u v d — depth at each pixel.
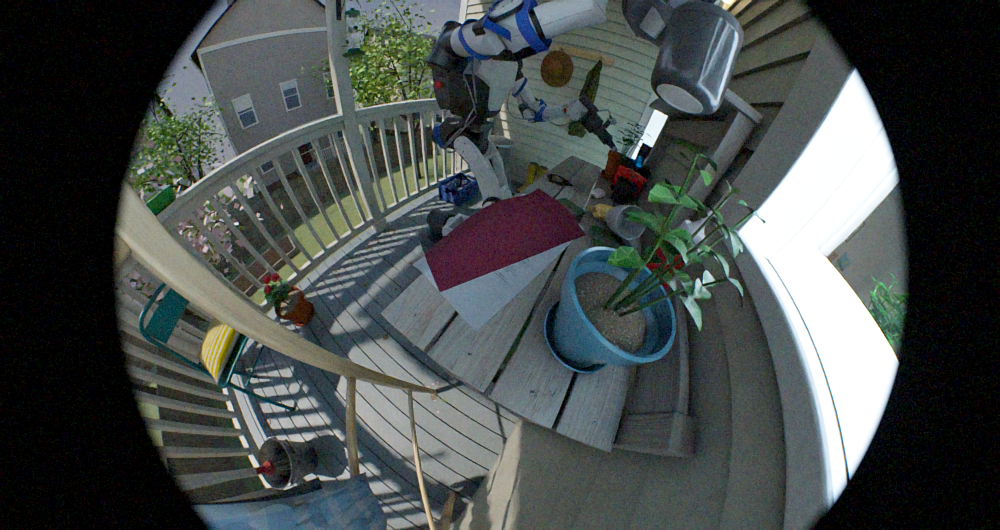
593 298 0.194
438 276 0.290
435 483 0.539
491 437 0.739
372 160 1.076
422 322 0.240
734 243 0.068
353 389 0.213
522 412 0.191
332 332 0.866
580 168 0.842
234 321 0.056
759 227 0.145
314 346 0.152
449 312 0.258
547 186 0.576
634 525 0.081
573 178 0.679
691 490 0.071
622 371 0.239
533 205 0.457
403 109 1.030
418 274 1.267
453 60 0.355
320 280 1.047
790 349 0.053
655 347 0.155
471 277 0.301
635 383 0.223
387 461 0.549
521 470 0.421
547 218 0.420
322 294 0.990
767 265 0.132
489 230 0.380
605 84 1.212
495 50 0.262
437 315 0.251
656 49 0.762
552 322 0.255
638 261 0.115
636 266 0.107
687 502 0.064
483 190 0.883
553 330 0.238
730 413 0.095
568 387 0.231
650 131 1.240
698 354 0.184
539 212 0.430
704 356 0.173
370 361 0.840
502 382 0.211
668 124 0.551
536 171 2.116
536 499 0.258
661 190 0.071
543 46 0.236
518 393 0.205
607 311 0.185
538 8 0.162
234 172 0.304
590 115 0.624
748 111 0.121
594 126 0.654
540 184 0.576
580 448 0.288
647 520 0.077
